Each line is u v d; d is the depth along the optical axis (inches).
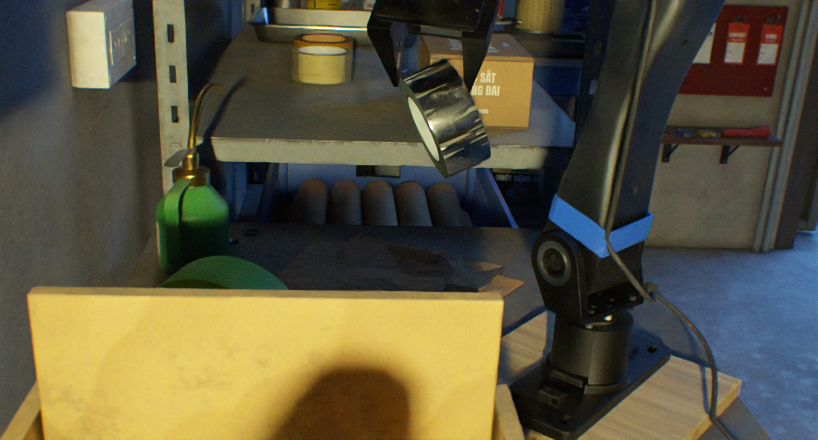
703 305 118.36
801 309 118.64
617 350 29.14
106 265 39.64
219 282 26.42
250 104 51.98
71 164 34.23
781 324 114.14
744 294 122.28
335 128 47.87
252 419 20.23
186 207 37.93
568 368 29.56
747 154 133.01
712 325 112.94
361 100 54.26
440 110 36.57
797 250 138.62
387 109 52.42
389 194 71.03
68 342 19.23
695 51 26.00
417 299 19.48
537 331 34.18
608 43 25.99
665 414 29.14
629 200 27.80
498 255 42.79
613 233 27.25
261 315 19.32
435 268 40.60
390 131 47.83
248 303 19.19
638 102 24.74
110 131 39.88
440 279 39.43
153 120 48.87
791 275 129.30
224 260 27.83
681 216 135.89
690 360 33.98
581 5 122.26
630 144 26.79
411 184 72.78
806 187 144.18
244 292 19.38
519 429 20.27
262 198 60.62
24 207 29.25
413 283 39.00
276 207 70.37
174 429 20.18
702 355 34.40
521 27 110.39
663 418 28.91
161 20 42.86
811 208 143.83
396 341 19.77
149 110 47.81
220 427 20.25
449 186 73.01
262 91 55.26
